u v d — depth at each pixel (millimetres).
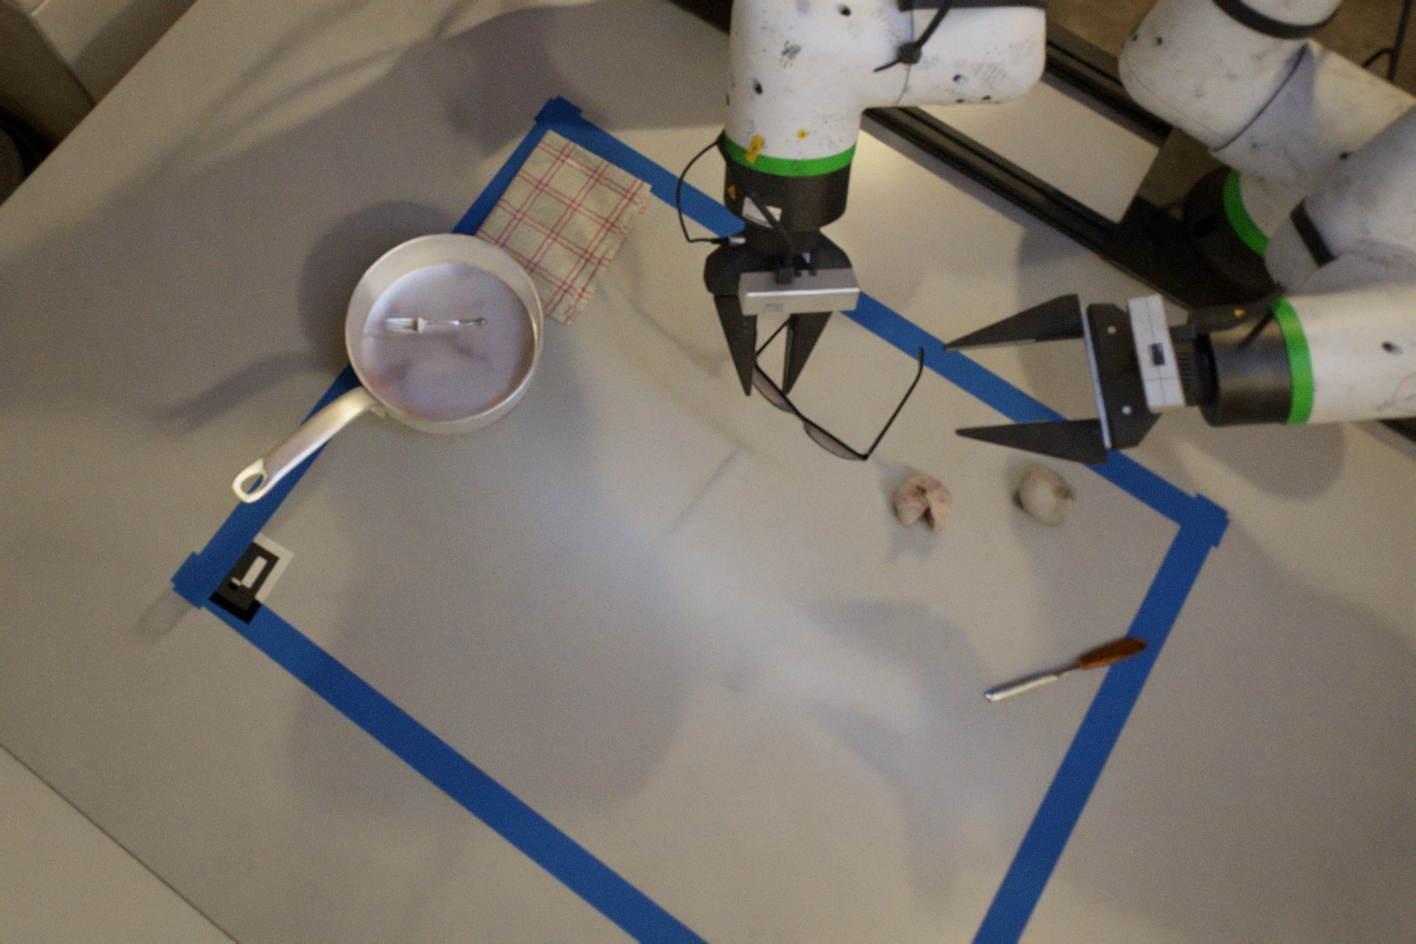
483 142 1348
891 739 1133
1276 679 1162
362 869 1081
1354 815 1120
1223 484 1230
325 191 1321
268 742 1117
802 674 1152
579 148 1336
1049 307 1015
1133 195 1346
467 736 1123
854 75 845
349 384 1242
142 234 1297
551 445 1225
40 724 1117
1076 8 2446
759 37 845
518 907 1073
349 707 1130
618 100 1372
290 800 1100
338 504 1198
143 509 1191
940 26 832
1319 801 1123
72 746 1111
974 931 1076
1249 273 1243
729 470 1221
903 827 1106
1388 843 1112
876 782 1119
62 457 1207
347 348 1175
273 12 1401
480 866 1084
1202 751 1137
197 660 1141
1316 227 1002
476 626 1159
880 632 1168
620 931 1069
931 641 1166
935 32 832
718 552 1191
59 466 1204
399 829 1093
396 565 1178
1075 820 1111
